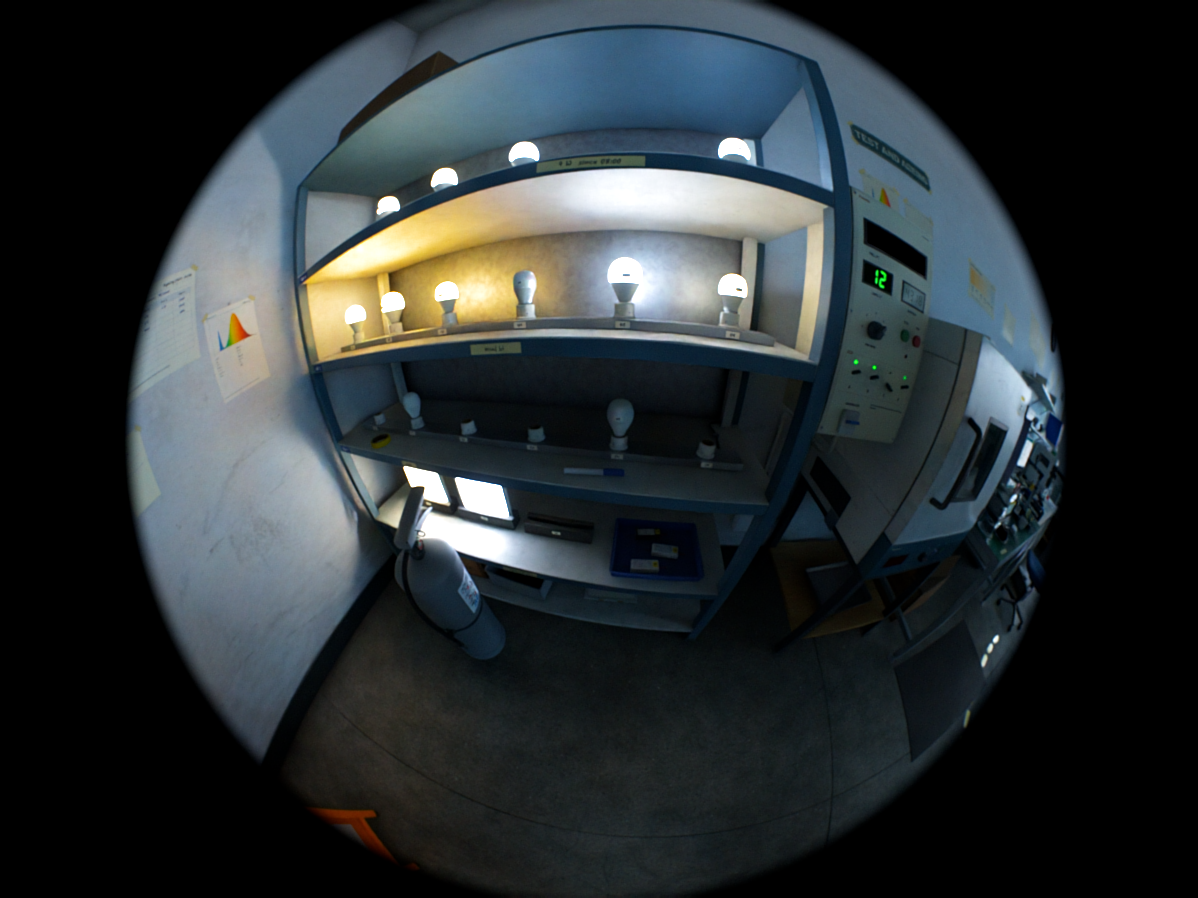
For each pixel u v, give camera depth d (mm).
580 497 598
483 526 969
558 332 482
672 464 656
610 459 682
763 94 191
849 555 561
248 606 272
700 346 398
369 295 834
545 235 704
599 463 666
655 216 517
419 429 781
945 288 373
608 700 704
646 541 922
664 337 439
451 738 486
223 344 243
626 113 396
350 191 462
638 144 502
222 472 284
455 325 592
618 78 247
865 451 561
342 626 690
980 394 168
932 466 299
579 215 531
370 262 573
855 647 649
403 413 962
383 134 265
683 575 786
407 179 572
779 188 238
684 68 182
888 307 272
